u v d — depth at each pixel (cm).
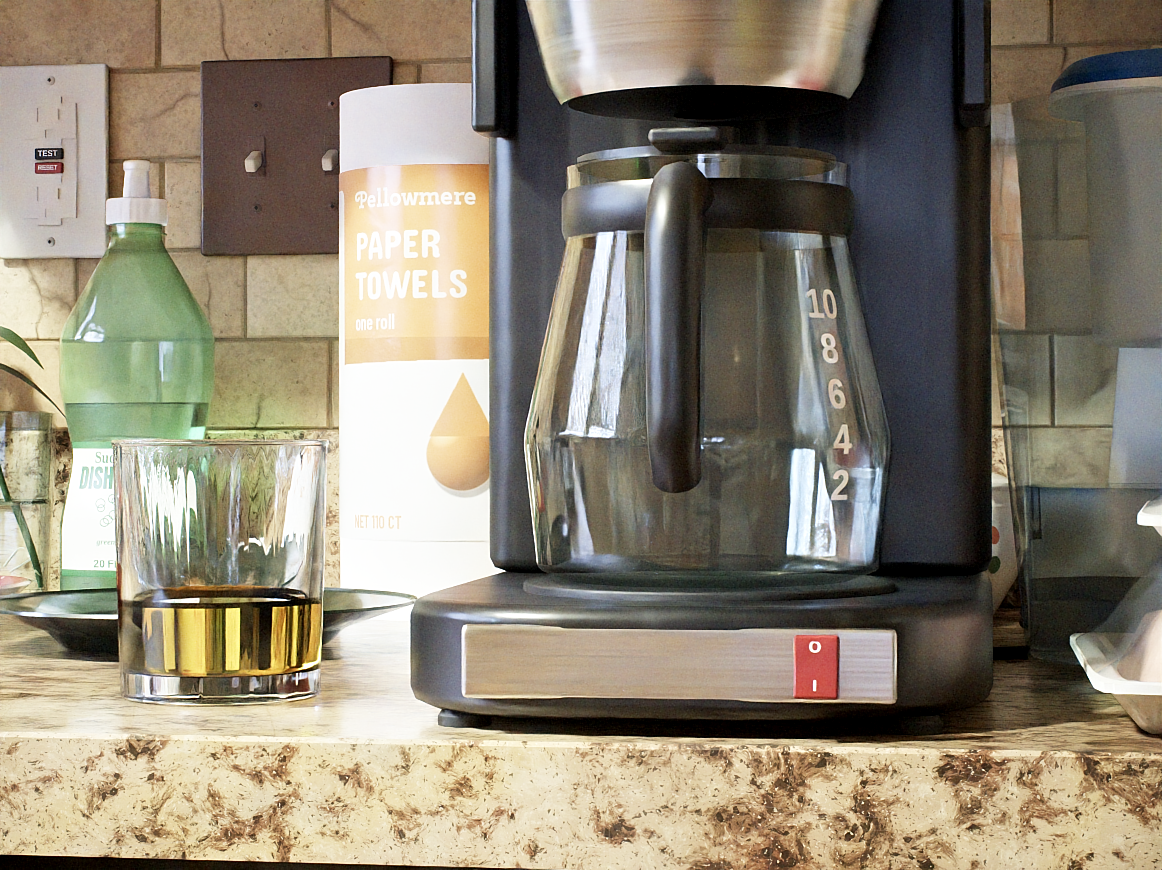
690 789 77.6
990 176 96.9
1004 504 126.7
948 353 95.6
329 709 87.8
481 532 129.1
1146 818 75.3
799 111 89.4
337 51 145.3
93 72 146.9
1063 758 75.7
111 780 80.7
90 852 80.8
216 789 80.1
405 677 99.3
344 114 132.9
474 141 129.1
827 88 85.0
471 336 129.0
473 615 81.1
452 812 78.8
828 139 96.4
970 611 82.5
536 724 83.2
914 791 76.5
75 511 138.2
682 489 78.9
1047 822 75.8
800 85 84.1
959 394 95.6
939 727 80.2
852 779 76.8
